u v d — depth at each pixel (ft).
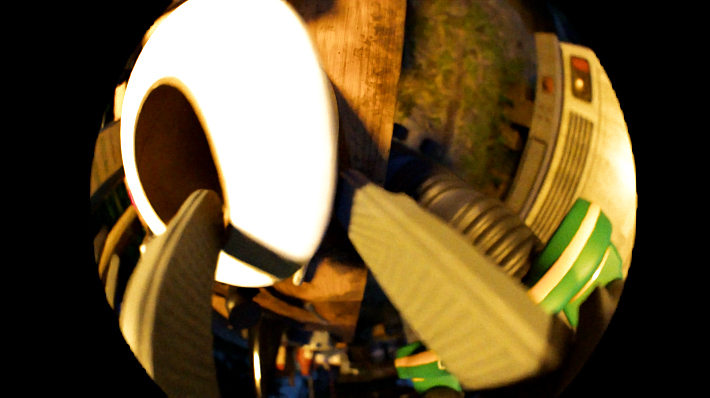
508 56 1.891
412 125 3.068
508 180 3.500
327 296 0.971
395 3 0.212
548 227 1.650
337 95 0.378
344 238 0.672
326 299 0.999
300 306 1.023
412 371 0.551
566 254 0.218
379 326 10.614
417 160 1.406
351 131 0.442
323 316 1.223
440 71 2.407
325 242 0.671
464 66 2.298
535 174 1.910
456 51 2.093
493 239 0.726
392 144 1.754
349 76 0.351
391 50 0.315
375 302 7.694
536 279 0.319
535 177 1.909
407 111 2.891
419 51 2.153
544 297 0.223
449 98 2.762
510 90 2.417
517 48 1.609
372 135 0.456
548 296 0.210
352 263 0.779
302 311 1.120
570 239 0.223
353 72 0.346
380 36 0.287
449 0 1.194
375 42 0.298
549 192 1.650
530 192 2.063
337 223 0.621
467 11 1.306
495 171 3.802
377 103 0.404
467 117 3.029
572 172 1.043
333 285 0.888
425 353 0.559
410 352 0.780
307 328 1.484
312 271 0.782
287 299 0.967
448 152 3.510
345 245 0.697
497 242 0.683
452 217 1.022
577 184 0.934
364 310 8.271
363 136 0.455
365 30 0.272
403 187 1.379
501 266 0.596
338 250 0.710
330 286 0.892
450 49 2.078
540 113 1.455
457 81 2.527
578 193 0.929
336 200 0.247
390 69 0.349
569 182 1.141
